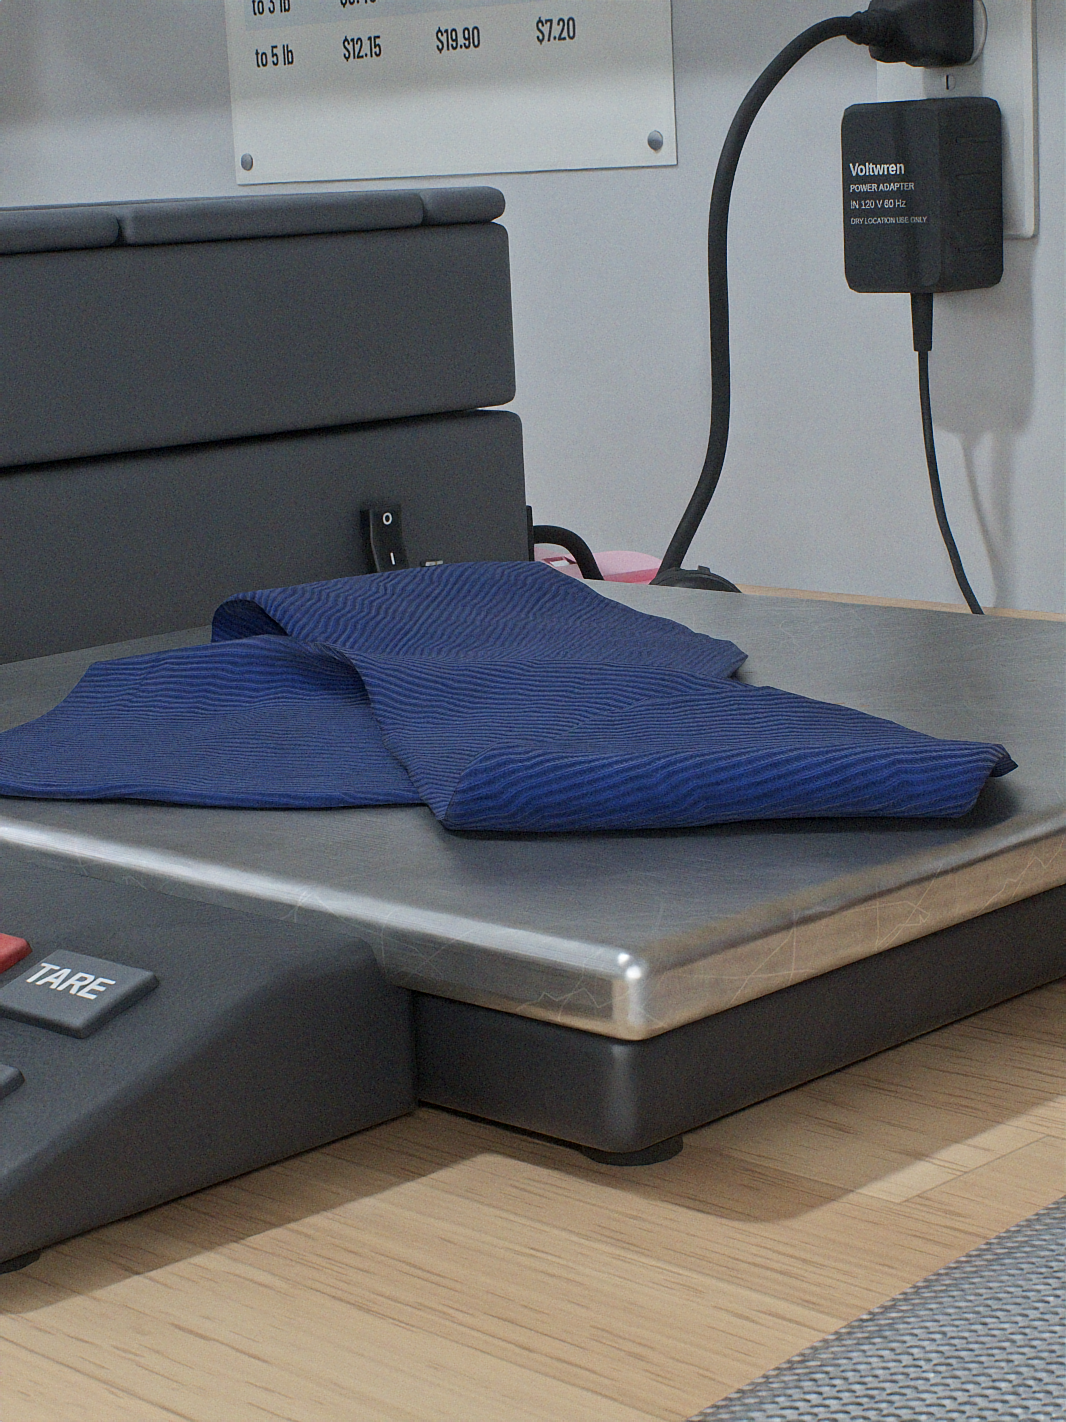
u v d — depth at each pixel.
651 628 0.725
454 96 1.238
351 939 0.494
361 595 0.726
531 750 0.532
